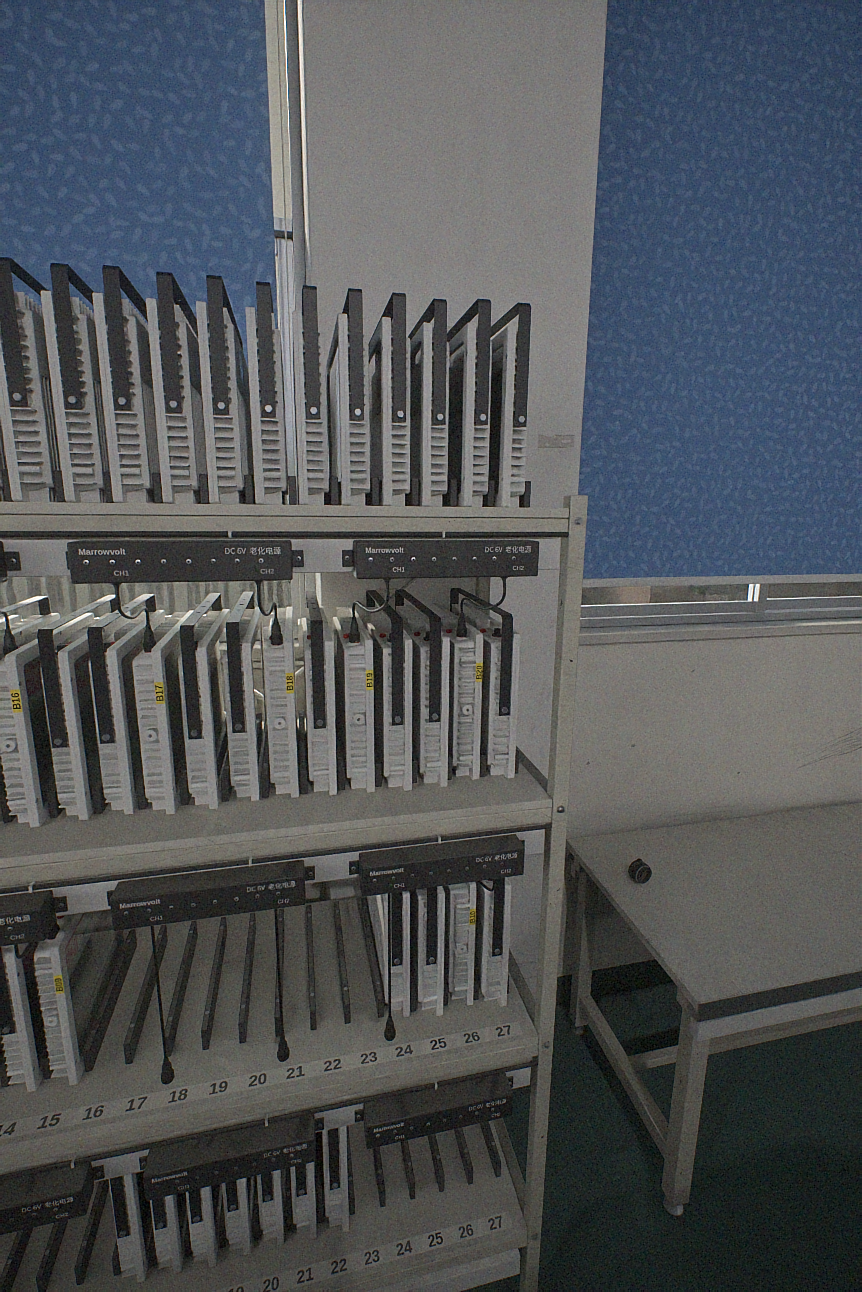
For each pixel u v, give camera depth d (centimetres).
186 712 94.3
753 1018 142.1
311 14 116.5
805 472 192.1
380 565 82.5
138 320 85.5
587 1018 199.1
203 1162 96.5
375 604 144.1
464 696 108.6
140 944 137.2
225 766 105.1
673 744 209.5
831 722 224.0
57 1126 97.0
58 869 87.0
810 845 199.0
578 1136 175.5
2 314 78.7
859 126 172.0
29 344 81.9
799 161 170.1
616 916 220.0
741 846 198.0
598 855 191.9
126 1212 111.5
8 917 80.9
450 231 130.5
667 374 174.4
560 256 136.9
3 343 79.3
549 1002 113.2
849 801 234.7
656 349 172.1
